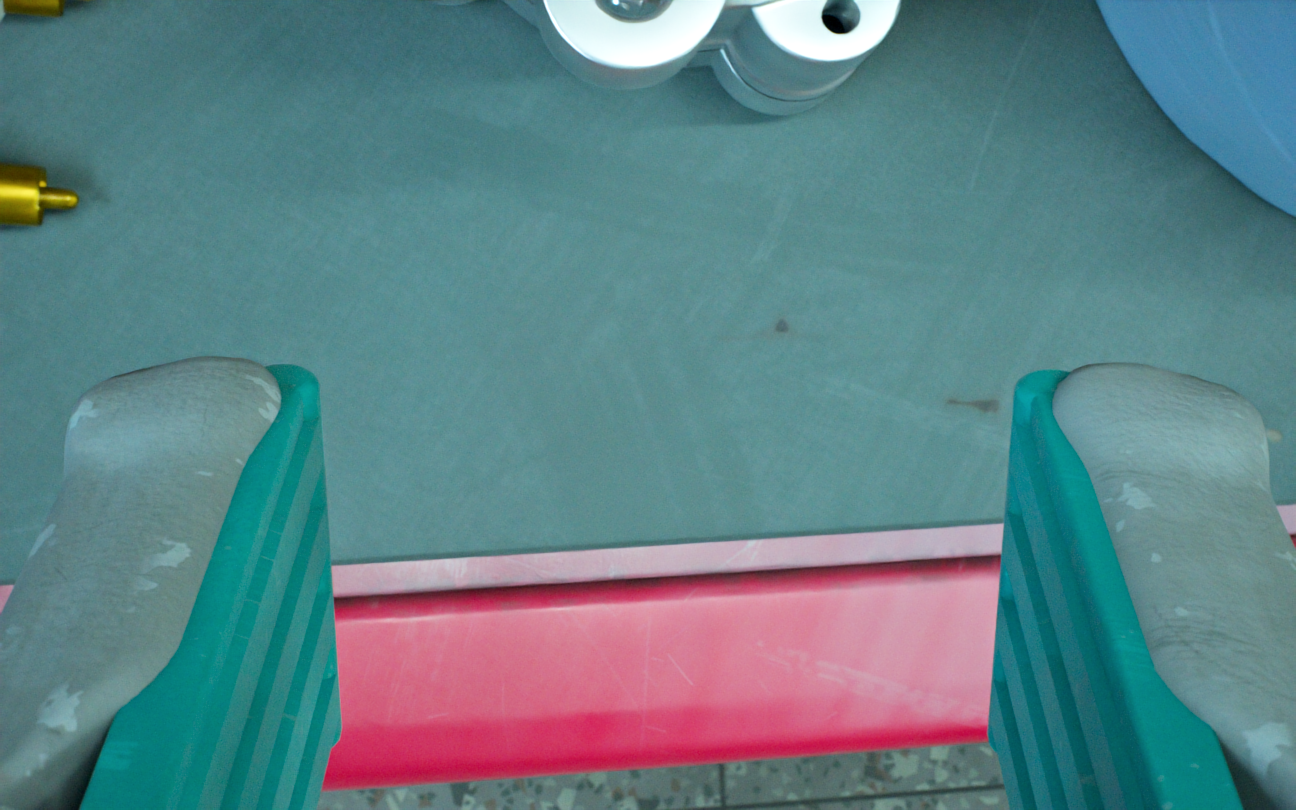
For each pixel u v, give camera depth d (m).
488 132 0.399
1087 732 0.118
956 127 0.408
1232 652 0.114
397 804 1.234
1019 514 0.142
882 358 0.404
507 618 0.397
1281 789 0.108
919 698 0.405
